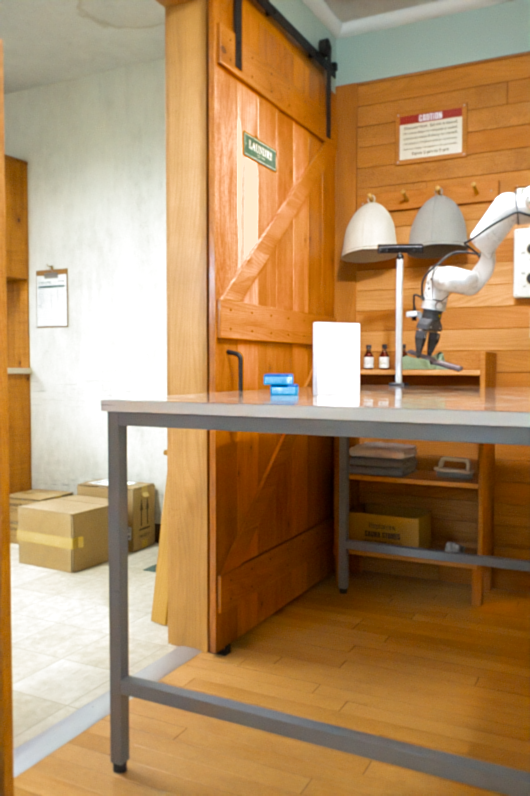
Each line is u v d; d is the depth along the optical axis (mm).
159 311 3623
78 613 2630
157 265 3617
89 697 1964
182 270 2257
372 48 3072
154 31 3273
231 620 2315
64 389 3926
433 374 2752
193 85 2211
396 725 1816
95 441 3843
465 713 1878
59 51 3483
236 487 2325
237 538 2321
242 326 2308
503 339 2878
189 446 2271
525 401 1517
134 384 3711
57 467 3971
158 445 3659
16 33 3295
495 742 1735
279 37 2618
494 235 2000
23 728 1796
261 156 2424
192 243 2236
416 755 1283
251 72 2325
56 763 1639
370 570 3171
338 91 3134
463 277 2116
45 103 3905
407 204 3013
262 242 2423
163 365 3625
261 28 2411
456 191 2920
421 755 1280
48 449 3996
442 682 2063
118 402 1542
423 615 2616
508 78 2830
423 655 2254
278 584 2627
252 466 2422
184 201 2243
